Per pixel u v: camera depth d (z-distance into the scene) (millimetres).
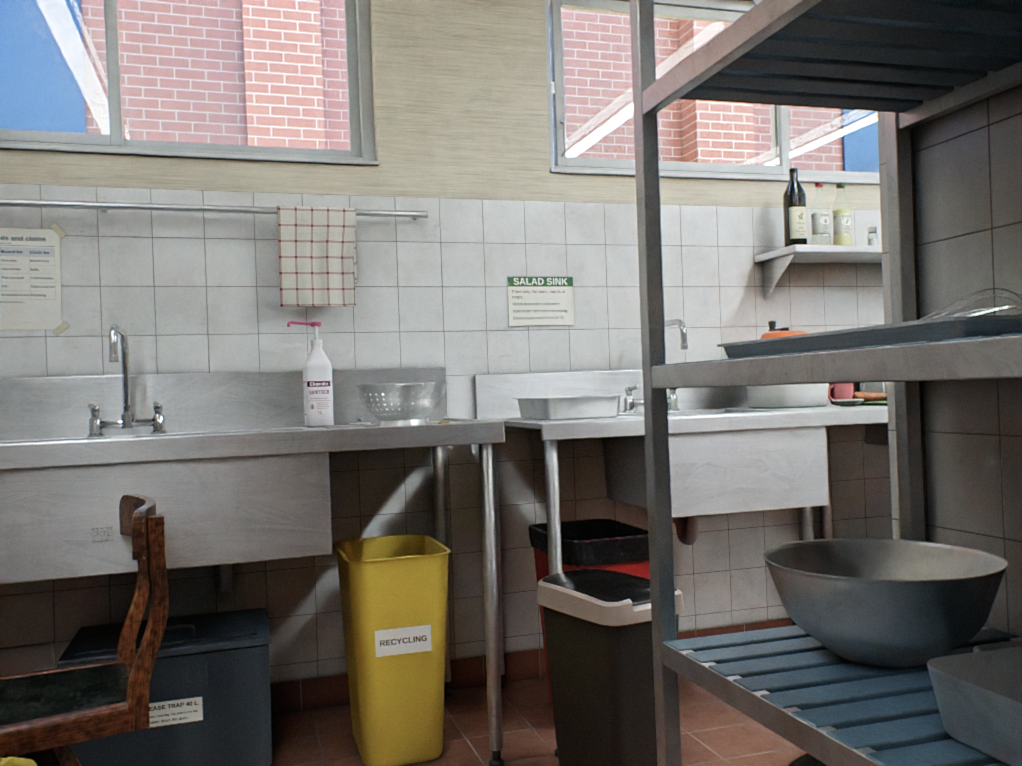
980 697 882
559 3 3287
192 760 2361
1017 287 1294
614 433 2488
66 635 2716
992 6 1065
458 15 3102
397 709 2433
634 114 1352
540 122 3184
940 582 1078
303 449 2241
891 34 1123
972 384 1377
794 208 3303
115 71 2846
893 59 1211
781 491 2658
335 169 2971
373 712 2417
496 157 3134
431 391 2488
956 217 1397
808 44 1144
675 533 3312
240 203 2881
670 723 1329
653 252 1334
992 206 1332
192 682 2364
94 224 2756
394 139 3030
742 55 1179
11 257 2688
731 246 3400
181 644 2376
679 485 2561
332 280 2876
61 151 2733
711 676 1189
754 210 3431
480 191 3115
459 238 3090
